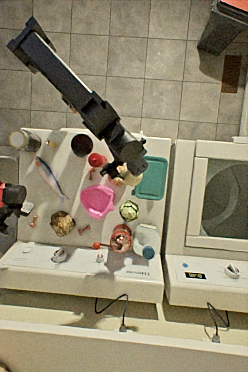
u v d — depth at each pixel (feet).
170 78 5.723
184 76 5.702
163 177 2.705
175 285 2.578
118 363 1.144
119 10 5.623
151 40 5.655
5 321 1.206
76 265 2.775
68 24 5.716
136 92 5.800
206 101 5.736
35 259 2.830
